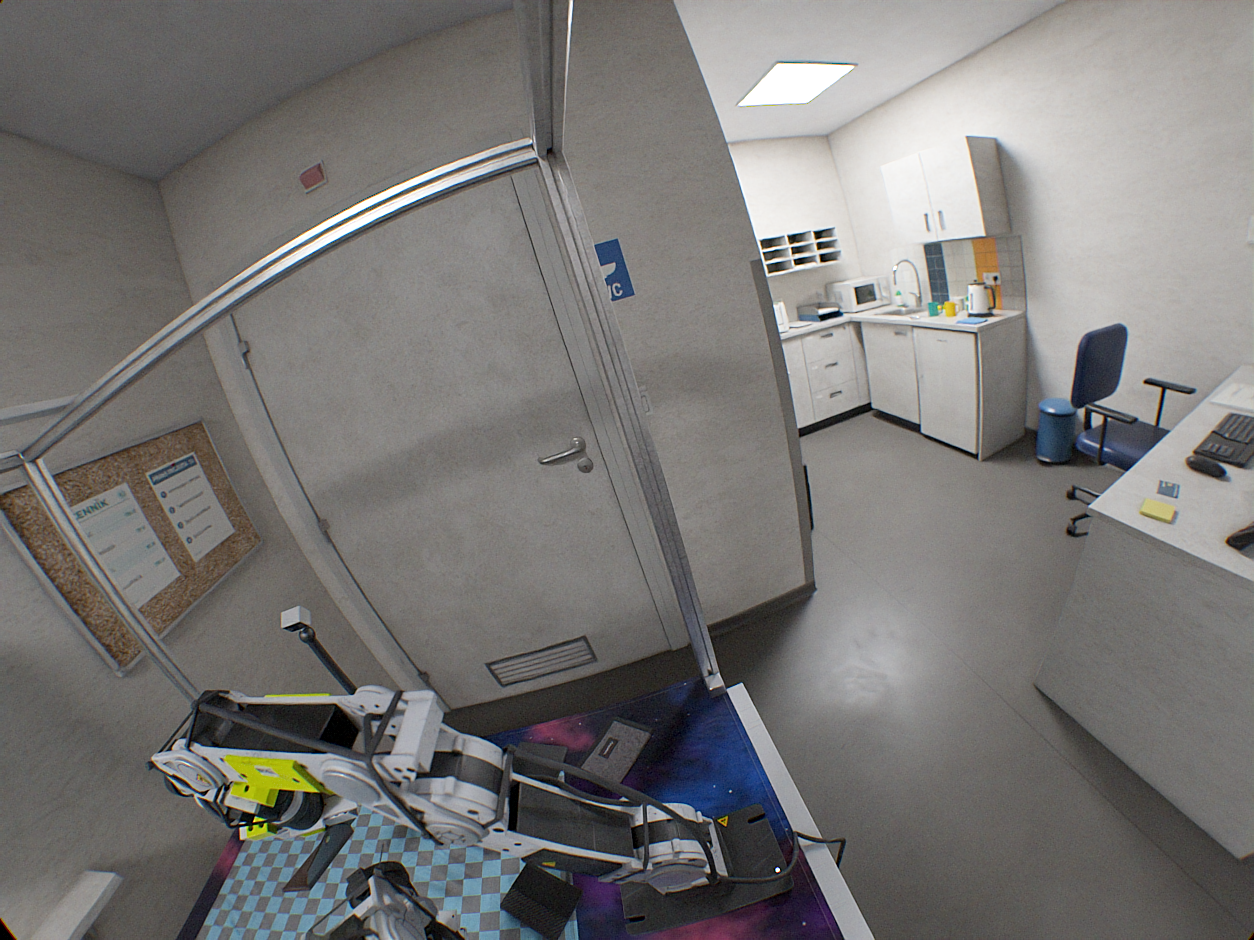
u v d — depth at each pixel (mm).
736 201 1237
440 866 424
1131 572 596
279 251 354
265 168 904
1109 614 662
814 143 2979
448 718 1669
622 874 273
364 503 1348
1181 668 468
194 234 904
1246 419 593
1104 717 665
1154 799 480
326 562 1376
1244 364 802
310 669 1147
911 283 2881
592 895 370
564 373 1337
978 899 529
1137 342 1262
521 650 1659
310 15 597
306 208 991
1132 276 1179
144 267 766
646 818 317
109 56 380
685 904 330
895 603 1564
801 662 1490
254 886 366
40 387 457
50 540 433
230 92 681
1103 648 680
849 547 2011
